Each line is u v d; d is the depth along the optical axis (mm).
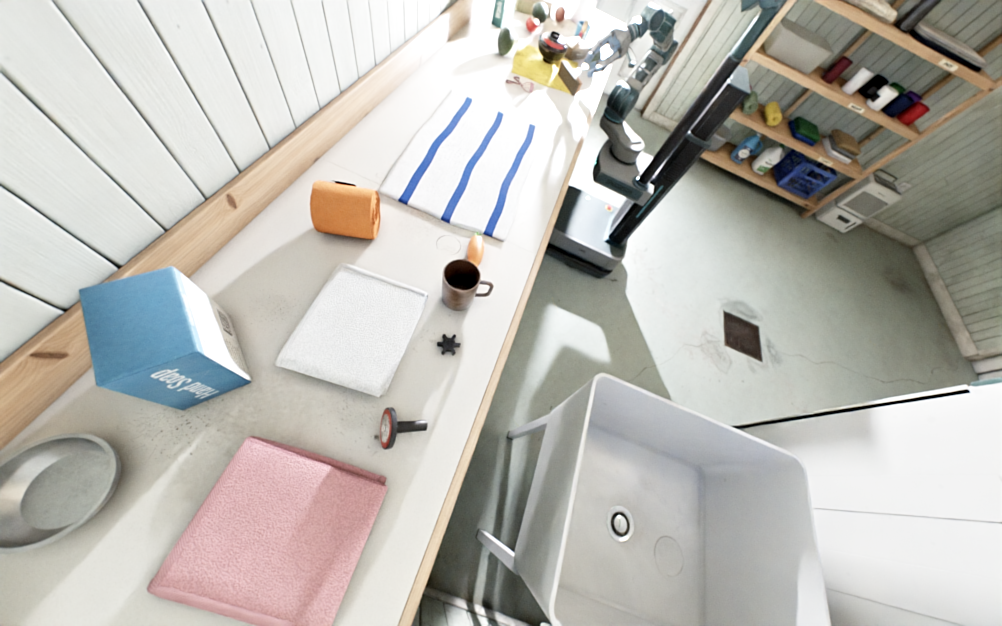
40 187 399
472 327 718
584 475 956
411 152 910
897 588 642
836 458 826
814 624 659
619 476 980
